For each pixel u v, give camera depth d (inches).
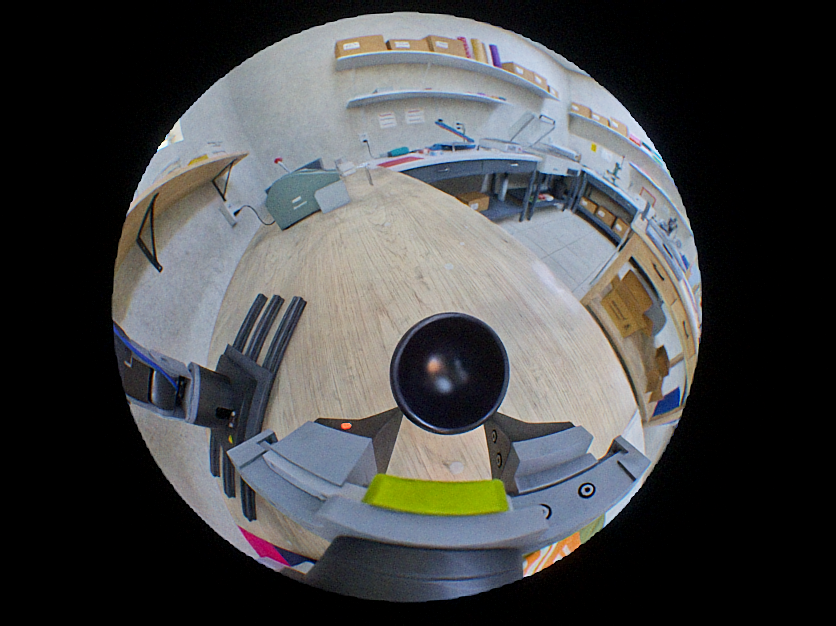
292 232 18.08
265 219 29.07
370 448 2.20
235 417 4.87
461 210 13.41
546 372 5.73
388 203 16.40
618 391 3.65
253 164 25.24
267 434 2.18
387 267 10.73
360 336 8.39
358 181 25.00
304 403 6.81
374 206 16.59
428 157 34.28
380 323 8.60
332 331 8.83
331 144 36.14
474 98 28.24
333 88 19.52
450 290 8.96
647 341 16.82
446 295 8.84
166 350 4.55
